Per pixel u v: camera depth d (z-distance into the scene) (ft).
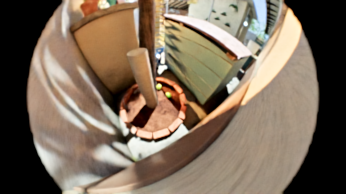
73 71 0.570
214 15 6.052
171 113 2.074
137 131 1.615
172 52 2.342
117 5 0.549
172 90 2.524
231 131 0.299
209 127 0.625
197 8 6.943
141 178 0.248
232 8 3.438
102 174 0.386
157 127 1.828
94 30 0.689
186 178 0.176
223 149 0.218
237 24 4.597
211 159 0.212
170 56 2.572
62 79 0.315
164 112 2.076
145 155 1.558
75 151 0.246
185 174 0.207
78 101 0.637
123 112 1.831
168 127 1.746
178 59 2.269
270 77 0.239
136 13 5.740
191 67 1.956
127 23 1.077
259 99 0.257
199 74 1.827
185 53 1.866
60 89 0.278
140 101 2.210
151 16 0.726
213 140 0.359
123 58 1.748
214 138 0.365
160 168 0.323
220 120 0.538
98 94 1.384
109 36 1.055
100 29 0.777
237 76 3.910
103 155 0.666
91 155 0.450
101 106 1.353
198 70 1.790
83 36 0.577
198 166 0.219
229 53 0.880
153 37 1.009
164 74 3.292
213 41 2.708
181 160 0.305
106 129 1.163
